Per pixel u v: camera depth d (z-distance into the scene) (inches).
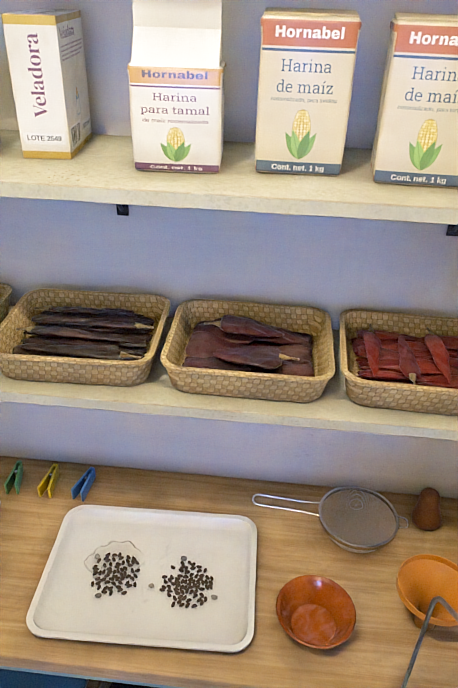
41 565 42.50
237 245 39.27
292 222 38.04
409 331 39.63
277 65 27.15
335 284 40.05
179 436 48.77
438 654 37.71
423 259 38.47
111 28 33.11
